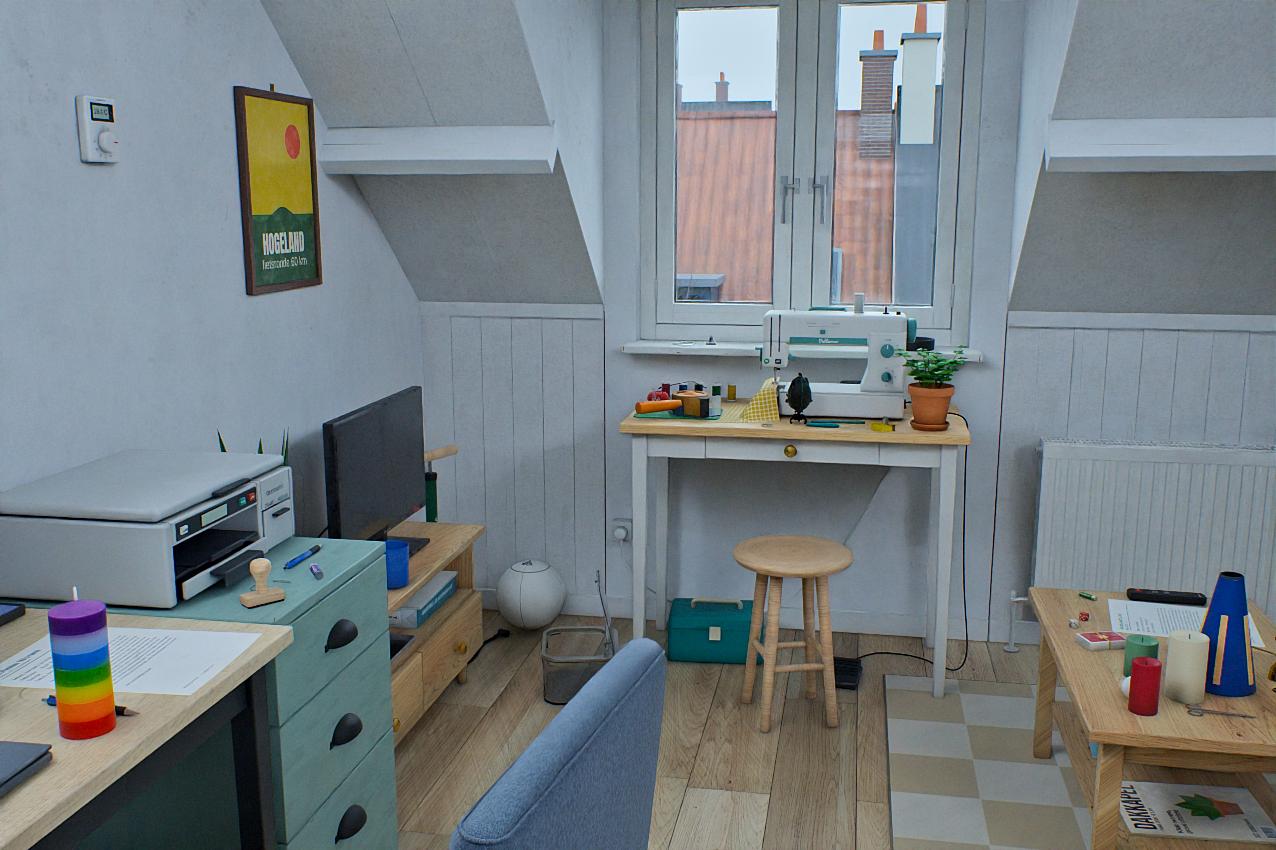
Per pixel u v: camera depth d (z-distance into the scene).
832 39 3.475
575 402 3.764
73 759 1.289
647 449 3.254
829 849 2.490
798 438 3.131
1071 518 3.442
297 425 2.986
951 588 3.660
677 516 3.775
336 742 1.917
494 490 3.870
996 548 3.611
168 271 2.405
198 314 2.520
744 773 2.820
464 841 0.820
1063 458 3.413
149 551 1.731
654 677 1.126
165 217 2.388
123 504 1.753
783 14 3.486
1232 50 2.534
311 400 3.058
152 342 2.360
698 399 3.262
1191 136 2.695
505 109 2.952
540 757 0.907
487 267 3.571
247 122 2.670
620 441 3.761
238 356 2.689
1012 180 3.402
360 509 2.840
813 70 3.500
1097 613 2.679
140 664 1.551
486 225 3.386
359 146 3.047
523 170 2.985
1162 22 2.490
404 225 3.431
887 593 3.699
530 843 0.857
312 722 1.844
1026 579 3.613
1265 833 2.243
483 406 3.822
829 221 3.575
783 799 2.698
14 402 1.978
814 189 3.608
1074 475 3.417
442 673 3.022
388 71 2.882
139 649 1.602
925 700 3.215
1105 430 3.488
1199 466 3.350
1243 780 2.460
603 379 3.733
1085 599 2.773
